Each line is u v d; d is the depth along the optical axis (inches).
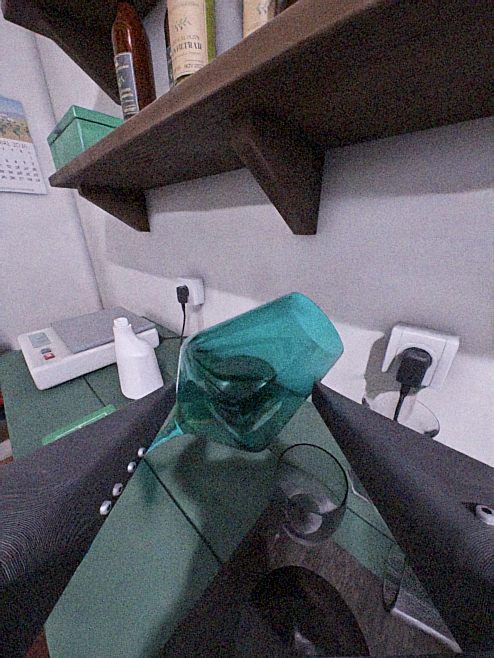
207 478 14.76
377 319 15.81
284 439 17.50
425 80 7.49
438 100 8.67
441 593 2.02
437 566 2.07
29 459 2.74
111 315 32.18
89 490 2.61
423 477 2.46
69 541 2.29
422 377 12.65
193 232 26.27
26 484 2.34
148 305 40.65
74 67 33.34
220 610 9.54
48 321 52.78
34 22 21.45
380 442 3.14
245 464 15.65
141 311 43.60
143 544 11.62
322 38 5.86
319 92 8.26
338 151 14.31
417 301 13.94
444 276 12.73
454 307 12.84
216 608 9.59
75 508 2.38
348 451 3.90
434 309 13.49
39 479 2.41
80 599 9.81
